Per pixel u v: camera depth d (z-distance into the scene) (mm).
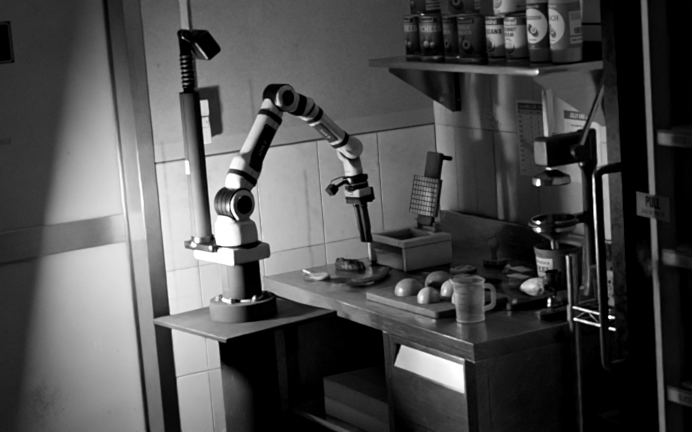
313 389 4529
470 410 3586
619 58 2919
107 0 4275
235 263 3938
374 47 4590
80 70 4283
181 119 4003
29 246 4259
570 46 3871
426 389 3742
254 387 4001
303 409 4451
